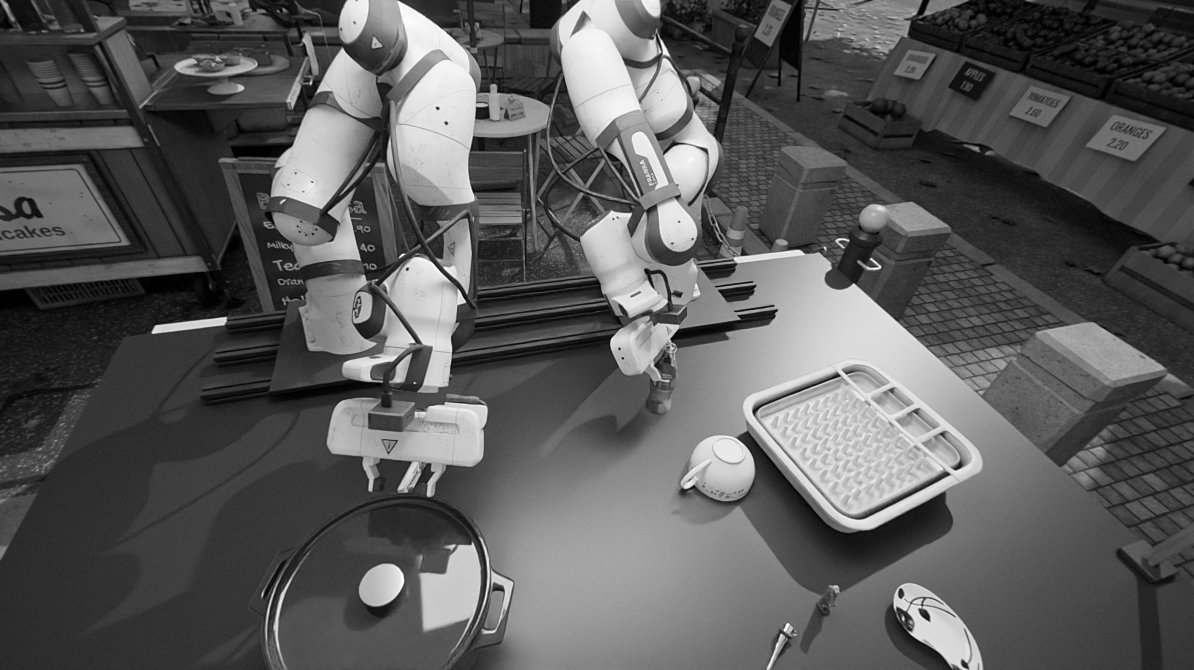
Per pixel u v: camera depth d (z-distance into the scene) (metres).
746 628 0.768
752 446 1.023
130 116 1.803
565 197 3.507
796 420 0.989
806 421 1.001
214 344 1.139
